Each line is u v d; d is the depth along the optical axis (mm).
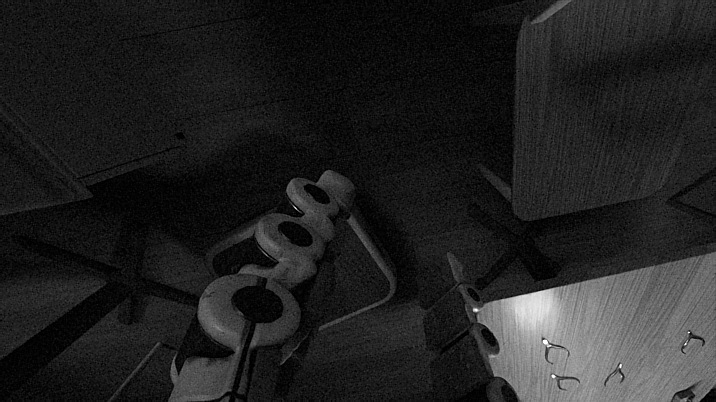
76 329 895
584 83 525
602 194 679
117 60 690
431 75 836
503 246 1270
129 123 690
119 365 1443
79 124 583
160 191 945
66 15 597
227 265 898
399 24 756
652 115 577
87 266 1037
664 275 479
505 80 868
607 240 1324
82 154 578
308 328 57
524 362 599
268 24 725
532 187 645
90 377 1473
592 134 586
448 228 1175
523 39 472
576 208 695
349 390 1861
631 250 1384
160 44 723
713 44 511
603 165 633
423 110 891
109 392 1568
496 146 989
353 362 1674
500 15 564
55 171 538
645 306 528
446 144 964
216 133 861
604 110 559
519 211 680
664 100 562
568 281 468
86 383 1498
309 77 804
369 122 894
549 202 675
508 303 474
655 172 660
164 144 778
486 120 933
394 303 1410
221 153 897
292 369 666
